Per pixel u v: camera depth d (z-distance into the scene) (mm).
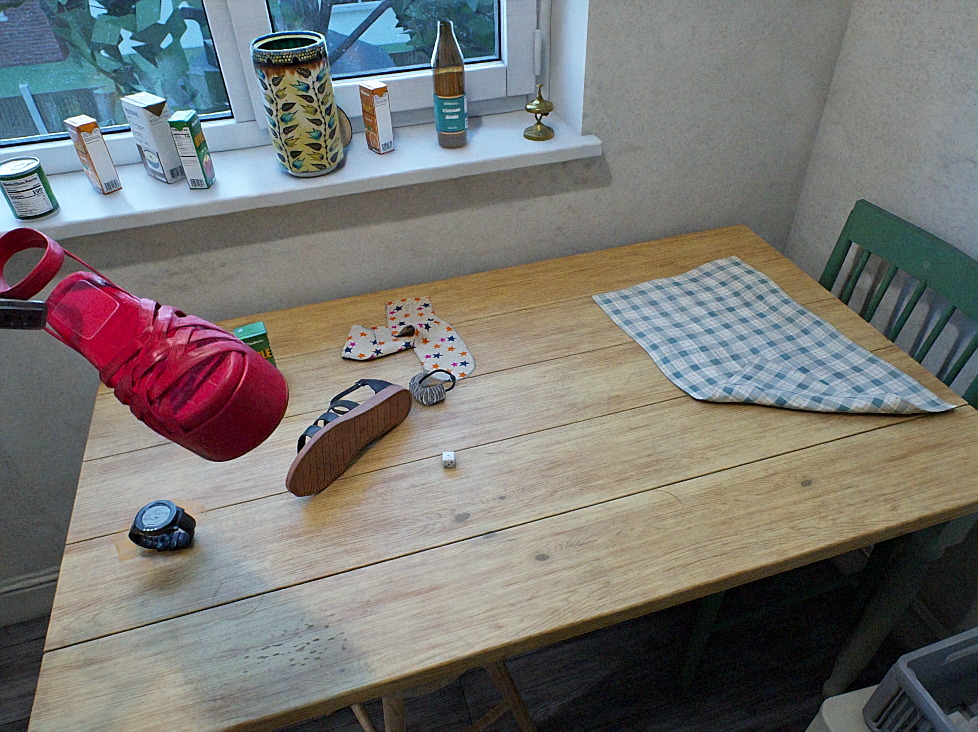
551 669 1523
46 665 786
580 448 1021
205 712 740
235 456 537
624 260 1425
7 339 1234
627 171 1400
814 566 1704
